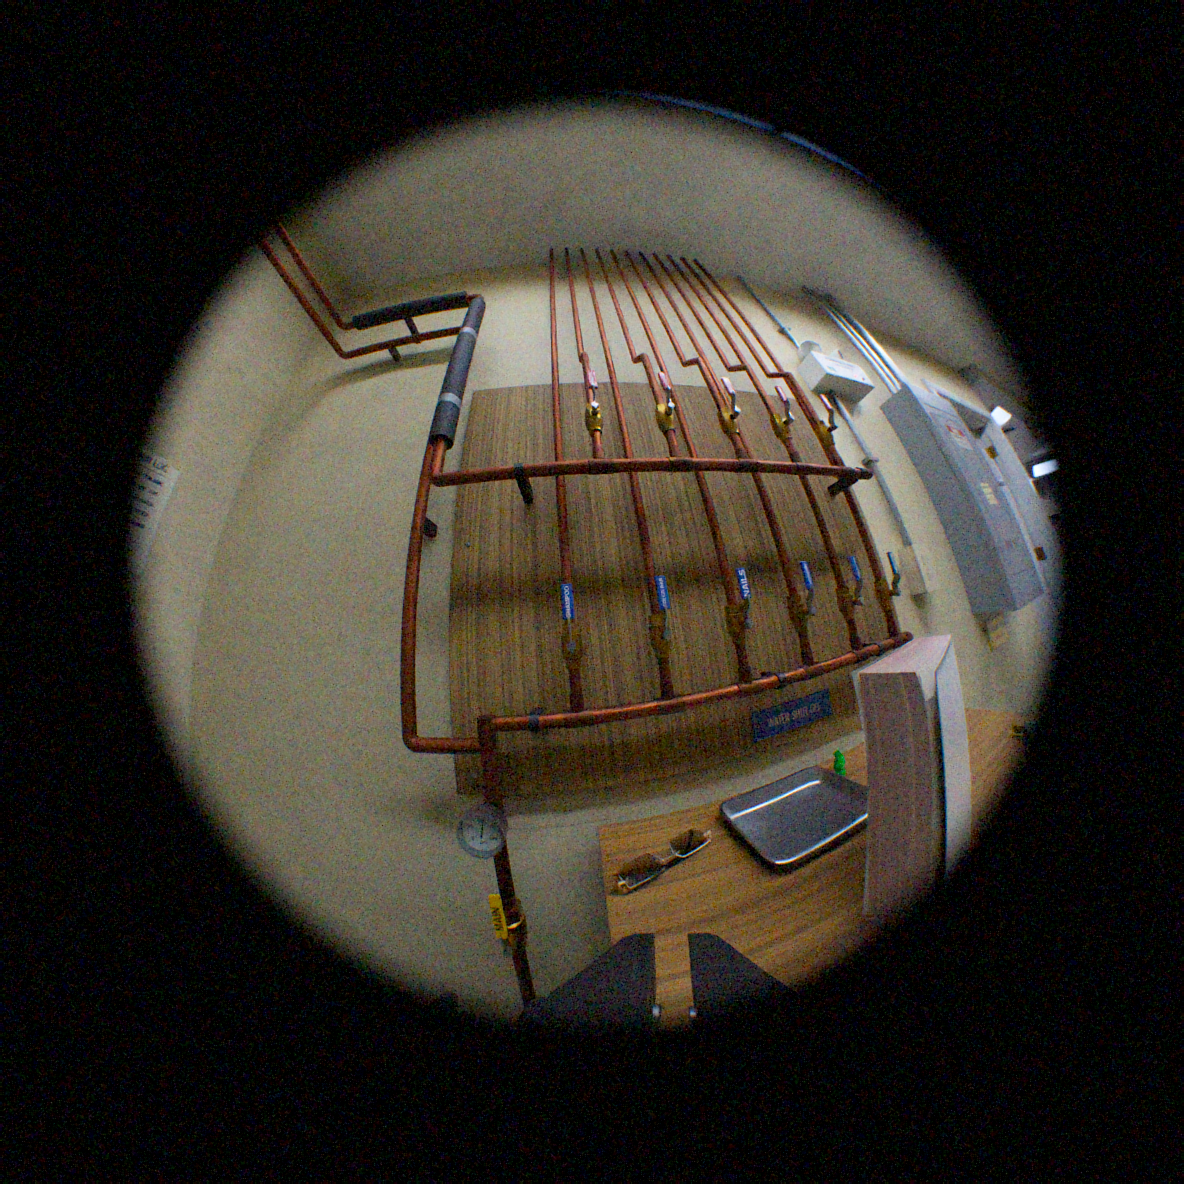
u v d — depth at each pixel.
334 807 0.284
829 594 0.428
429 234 0.617
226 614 0.352
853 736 0.367
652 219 0.668
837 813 0.220
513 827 0.309
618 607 0.399
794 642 0.398
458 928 0.244
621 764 0.333
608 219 0.667
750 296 0.831
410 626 0.333
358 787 0.301
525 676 0.362
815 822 0.220
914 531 0.520
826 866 0.160
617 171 0.514
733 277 0.868
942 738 0.096
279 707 0.320
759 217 0.619
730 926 0.133
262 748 0.292
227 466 0.407
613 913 0.165
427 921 0.242
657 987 0.095
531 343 0.607
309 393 0.538
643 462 0.373
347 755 0.315
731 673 0.378
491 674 0.359
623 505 0.451
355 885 0.245
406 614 0.335
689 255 0.794
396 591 0.400
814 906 0.126
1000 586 0.387
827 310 0.789
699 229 0.692
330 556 0.408
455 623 0.376
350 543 0.419
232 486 0.425
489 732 0.300
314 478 0.456
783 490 0.489
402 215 0.530
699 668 0.379
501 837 0.230
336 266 0.601
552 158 0.465
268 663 0.339
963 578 0.486
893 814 0.109
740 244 0.729
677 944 0.127
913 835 0.093
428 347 0.595
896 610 0.447
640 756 0.337
